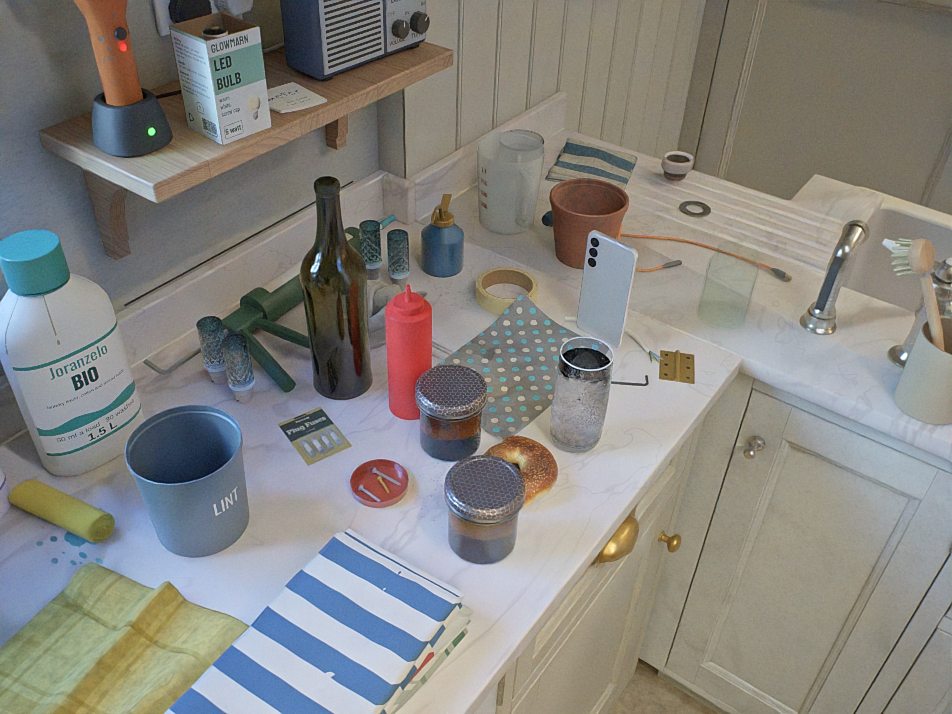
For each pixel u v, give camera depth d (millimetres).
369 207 1462
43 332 891
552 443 1082
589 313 1237
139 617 839
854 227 1217
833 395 1173
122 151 905
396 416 1109
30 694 803
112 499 991
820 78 2149
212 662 826
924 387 1103
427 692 820
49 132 951
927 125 2057
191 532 900
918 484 1181
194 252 1215
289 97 1037
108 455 1026
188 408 936
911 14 1962
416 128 1422
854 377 1200
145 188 878
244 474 931
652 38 2032
